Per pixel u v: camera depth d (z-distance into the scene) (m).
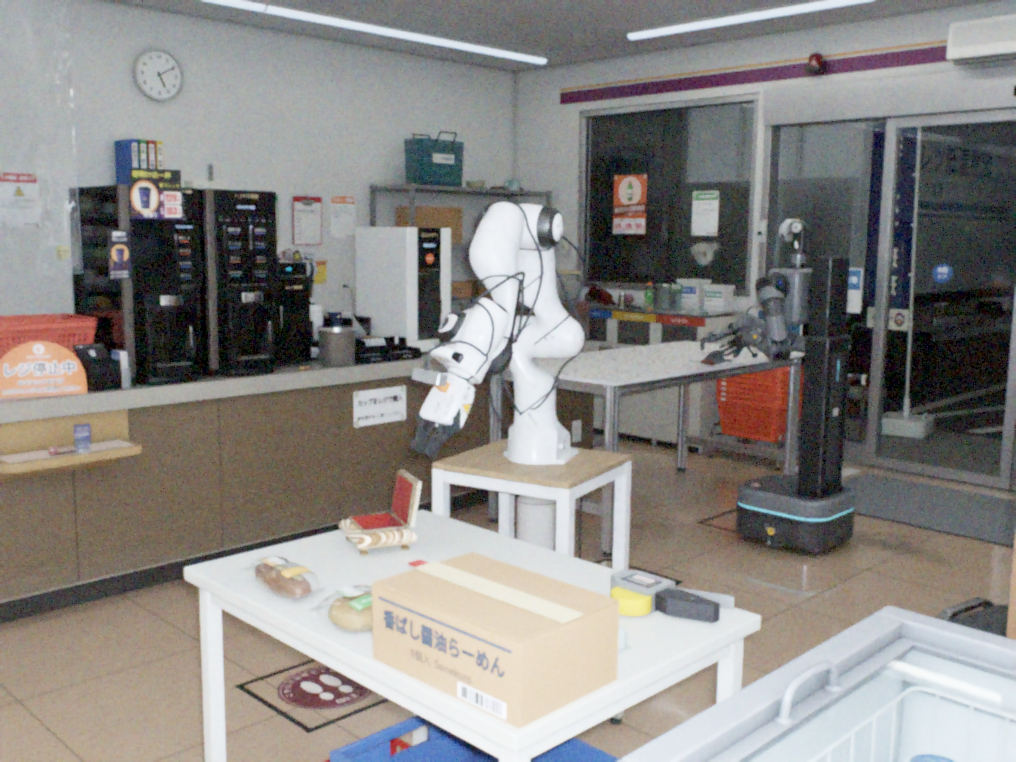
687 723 1.098
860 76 5.943
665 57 6.912
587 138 7.524
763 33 6.348
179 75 5.962
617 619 1.437
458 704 1.371
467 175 7.700
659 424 6.628
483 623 1.344
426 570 1.546
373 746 1.882
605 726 2.850
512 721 1.312
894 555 4.419
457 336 2.171
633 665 1.502
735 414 6.201
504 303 2.320
